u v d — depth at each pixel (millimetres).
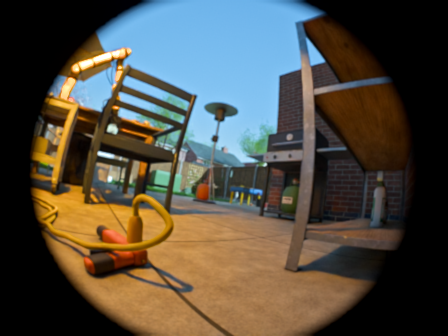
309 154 465
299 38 545
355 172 2126
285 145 2098
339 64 737
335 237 364
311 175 450
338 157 1863
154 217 972
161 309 197
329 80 2612
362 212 1200
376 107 440
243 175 9361
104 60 988
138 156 1511
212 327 175
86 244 274
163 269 345
